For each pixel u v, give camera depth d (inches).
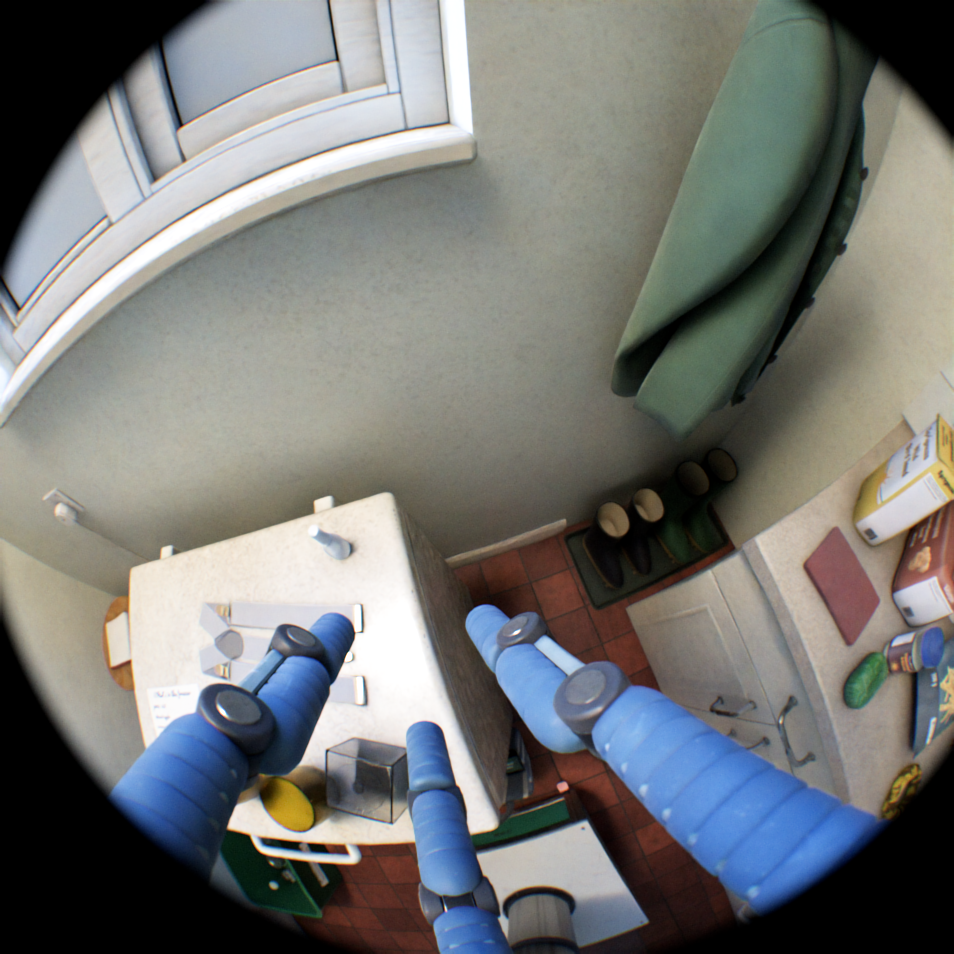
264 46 5.68
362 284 13.19
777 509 38.61
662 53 7.32
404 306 14.88
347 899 17.46
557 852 19.40
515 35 6.46
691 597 24.36
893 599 11.50
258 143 8.77
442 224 12.28
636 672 40.43
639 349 18.98
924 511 9.63
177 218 9.23
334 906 15.74
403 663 14.54
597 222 14.19
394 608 16.02
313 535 14.69
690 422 17.29
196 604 15.18
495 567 49.46
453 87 9.23
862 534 13.88
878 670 8.92
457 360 18.77
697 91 8.85
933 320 13.33
